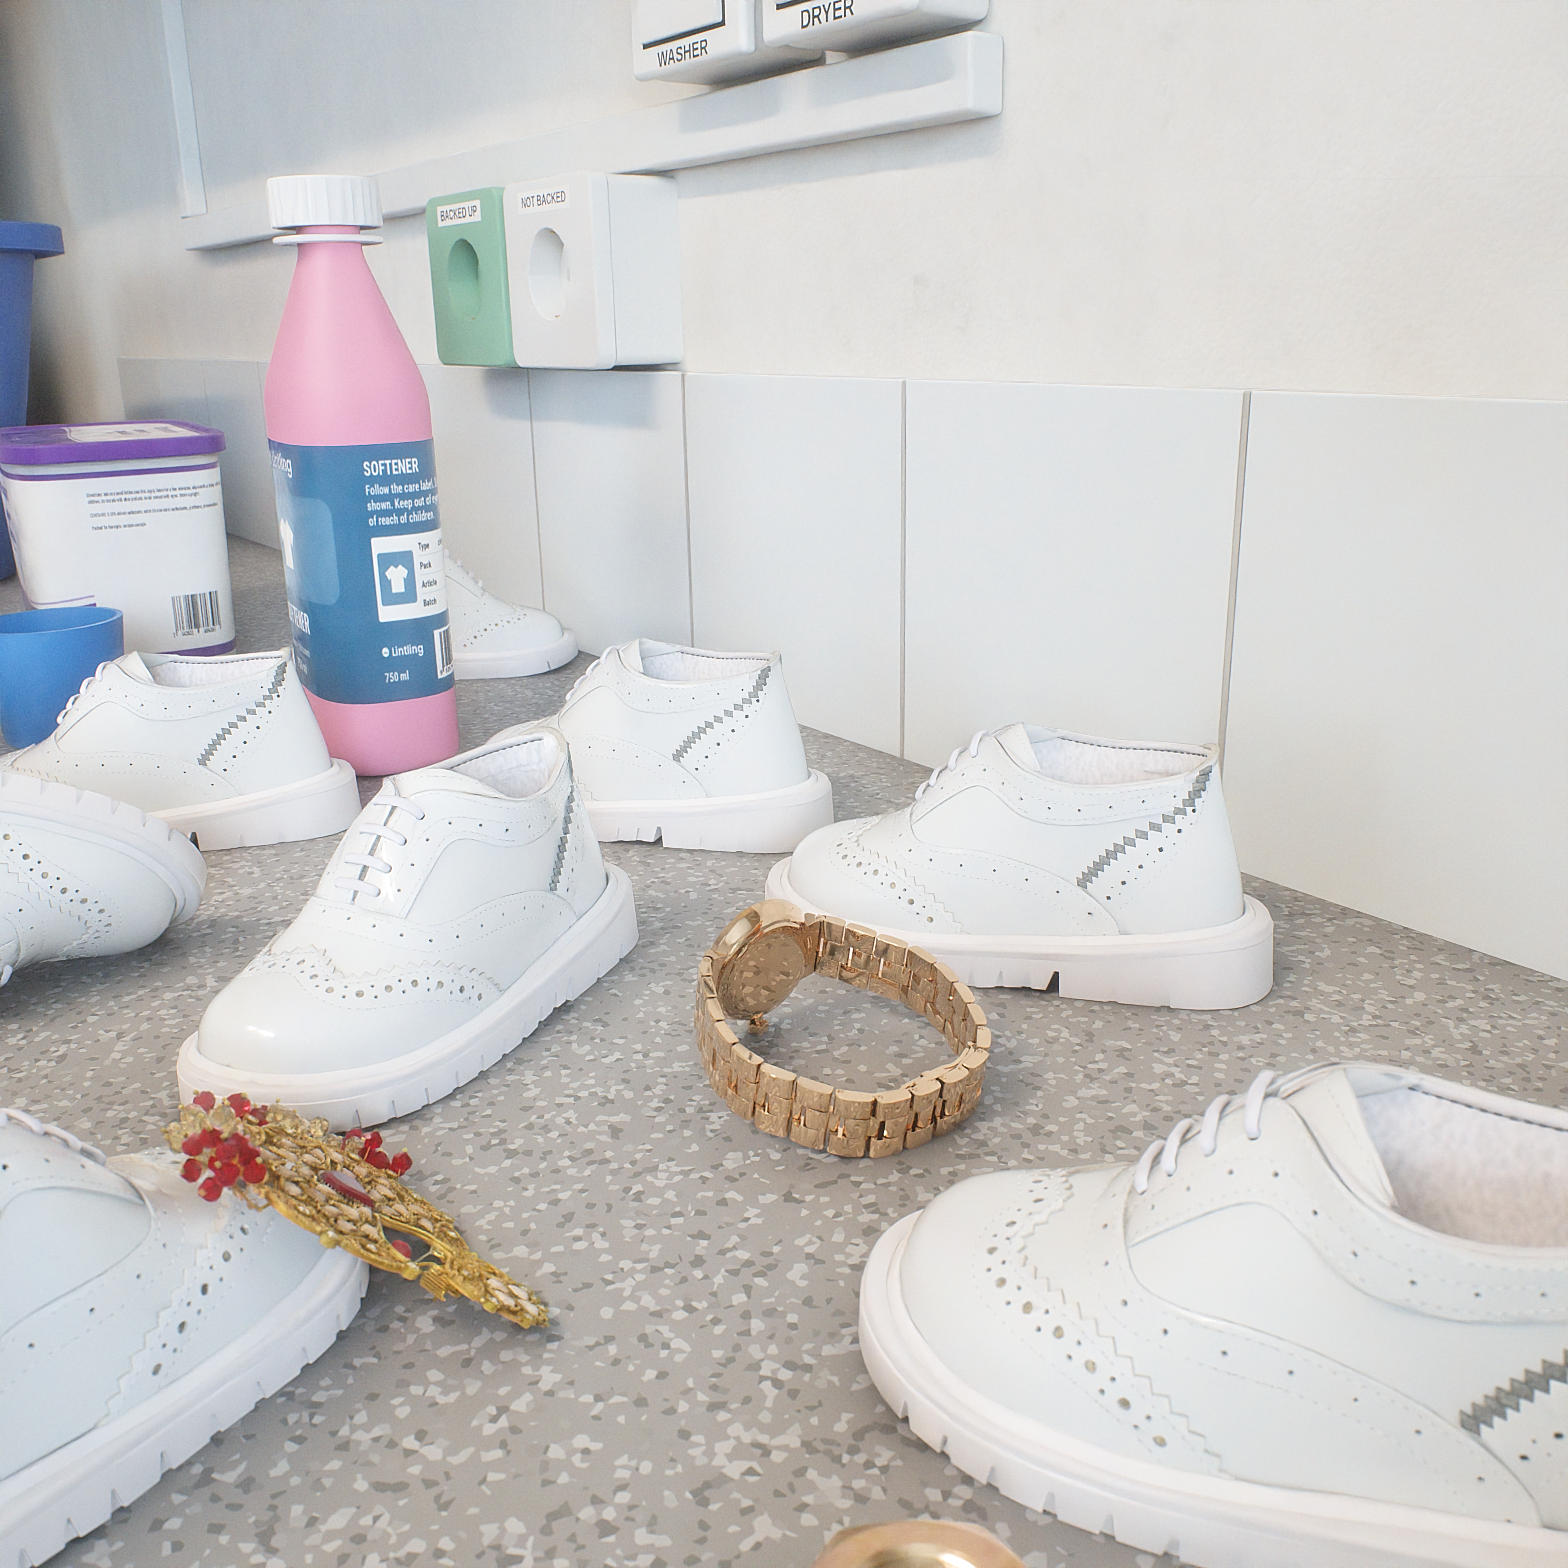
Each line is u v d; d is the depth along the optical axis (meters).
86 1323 0.210
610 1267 0.269
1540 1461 0.184
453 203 0.725
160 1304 0.221
